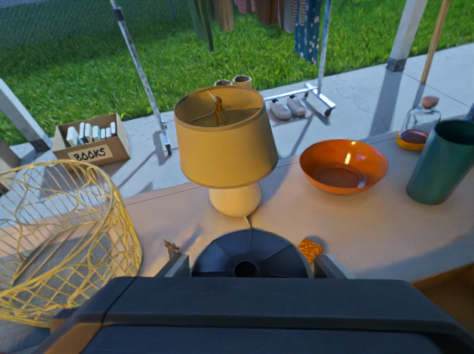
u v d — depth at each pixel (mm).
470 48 2732
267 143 542
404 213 677
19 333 571
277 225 690
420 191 669
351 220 679
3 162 2003
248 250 146
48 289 631
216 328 77
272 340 72
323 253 626
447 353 75
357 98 2340
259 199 692
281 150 1979
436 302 529
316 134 2064
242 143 502
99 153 1984
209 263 150
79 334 80
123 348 71
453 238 620
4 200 1909
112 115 2161
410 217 668
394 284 94
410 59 2716
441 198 663
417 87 2362
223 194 659
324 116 2210
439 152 579
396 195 717
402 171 772
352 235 650
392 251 613
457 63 2566
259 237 157
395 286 93
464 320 505
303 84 2594
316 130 2097
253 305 83
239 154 514
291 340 72
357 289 91
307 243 631
